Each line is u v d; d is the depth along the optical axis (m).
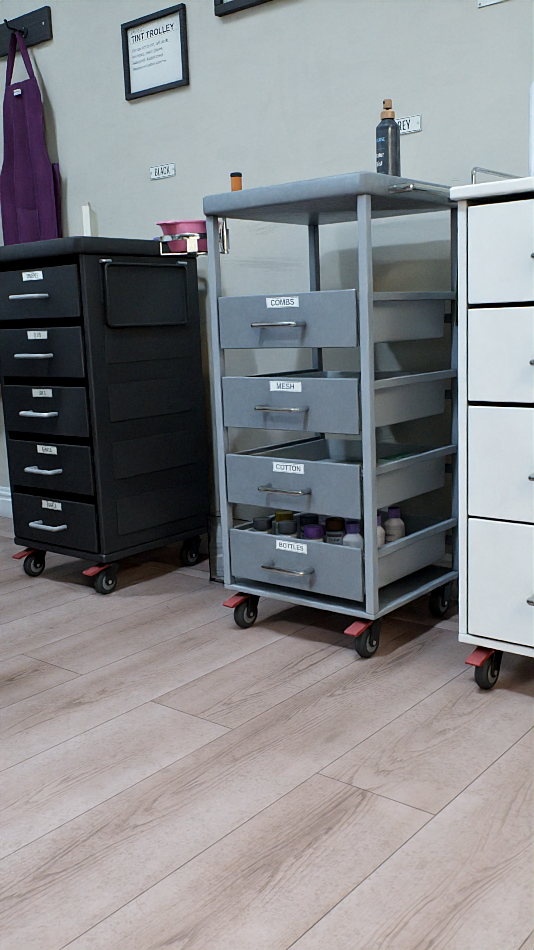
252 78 2.216
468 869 1.073
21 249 2.147
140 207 2.533
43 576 2.407
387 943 0.952
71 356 2.116
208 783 1.297
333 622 1.958
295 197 1.641
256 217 1.857
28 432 2.274
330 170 2.117
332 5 2.042
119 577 2.370
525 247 1.378
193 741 1.429
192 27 2.310
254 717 1.507
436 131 1.933
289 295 1.696
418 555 1.873
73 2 2.570
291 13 2.115
